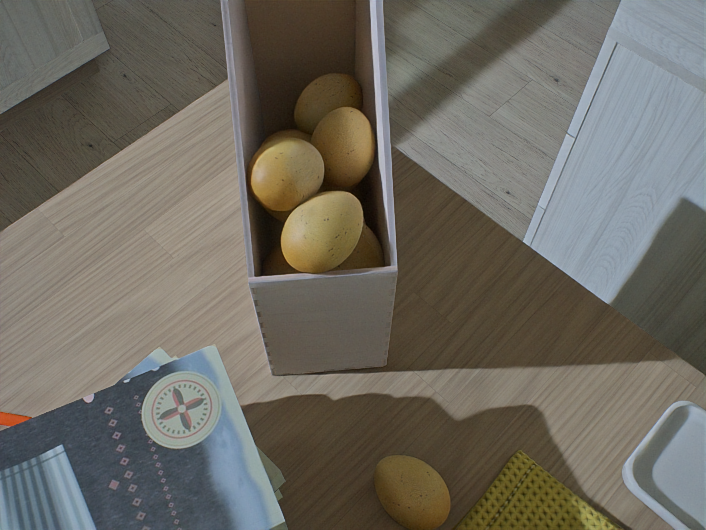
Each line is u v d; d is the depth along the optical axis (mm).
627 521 491
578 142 1177
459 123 1889
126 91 1944
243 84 448
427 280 589
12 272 592
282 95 599
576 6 2125
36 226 615
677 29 920
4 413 521
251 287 420
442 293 582
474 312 574
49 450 388
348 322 474
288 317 459
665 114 1017
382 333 495
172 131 671
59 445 389
